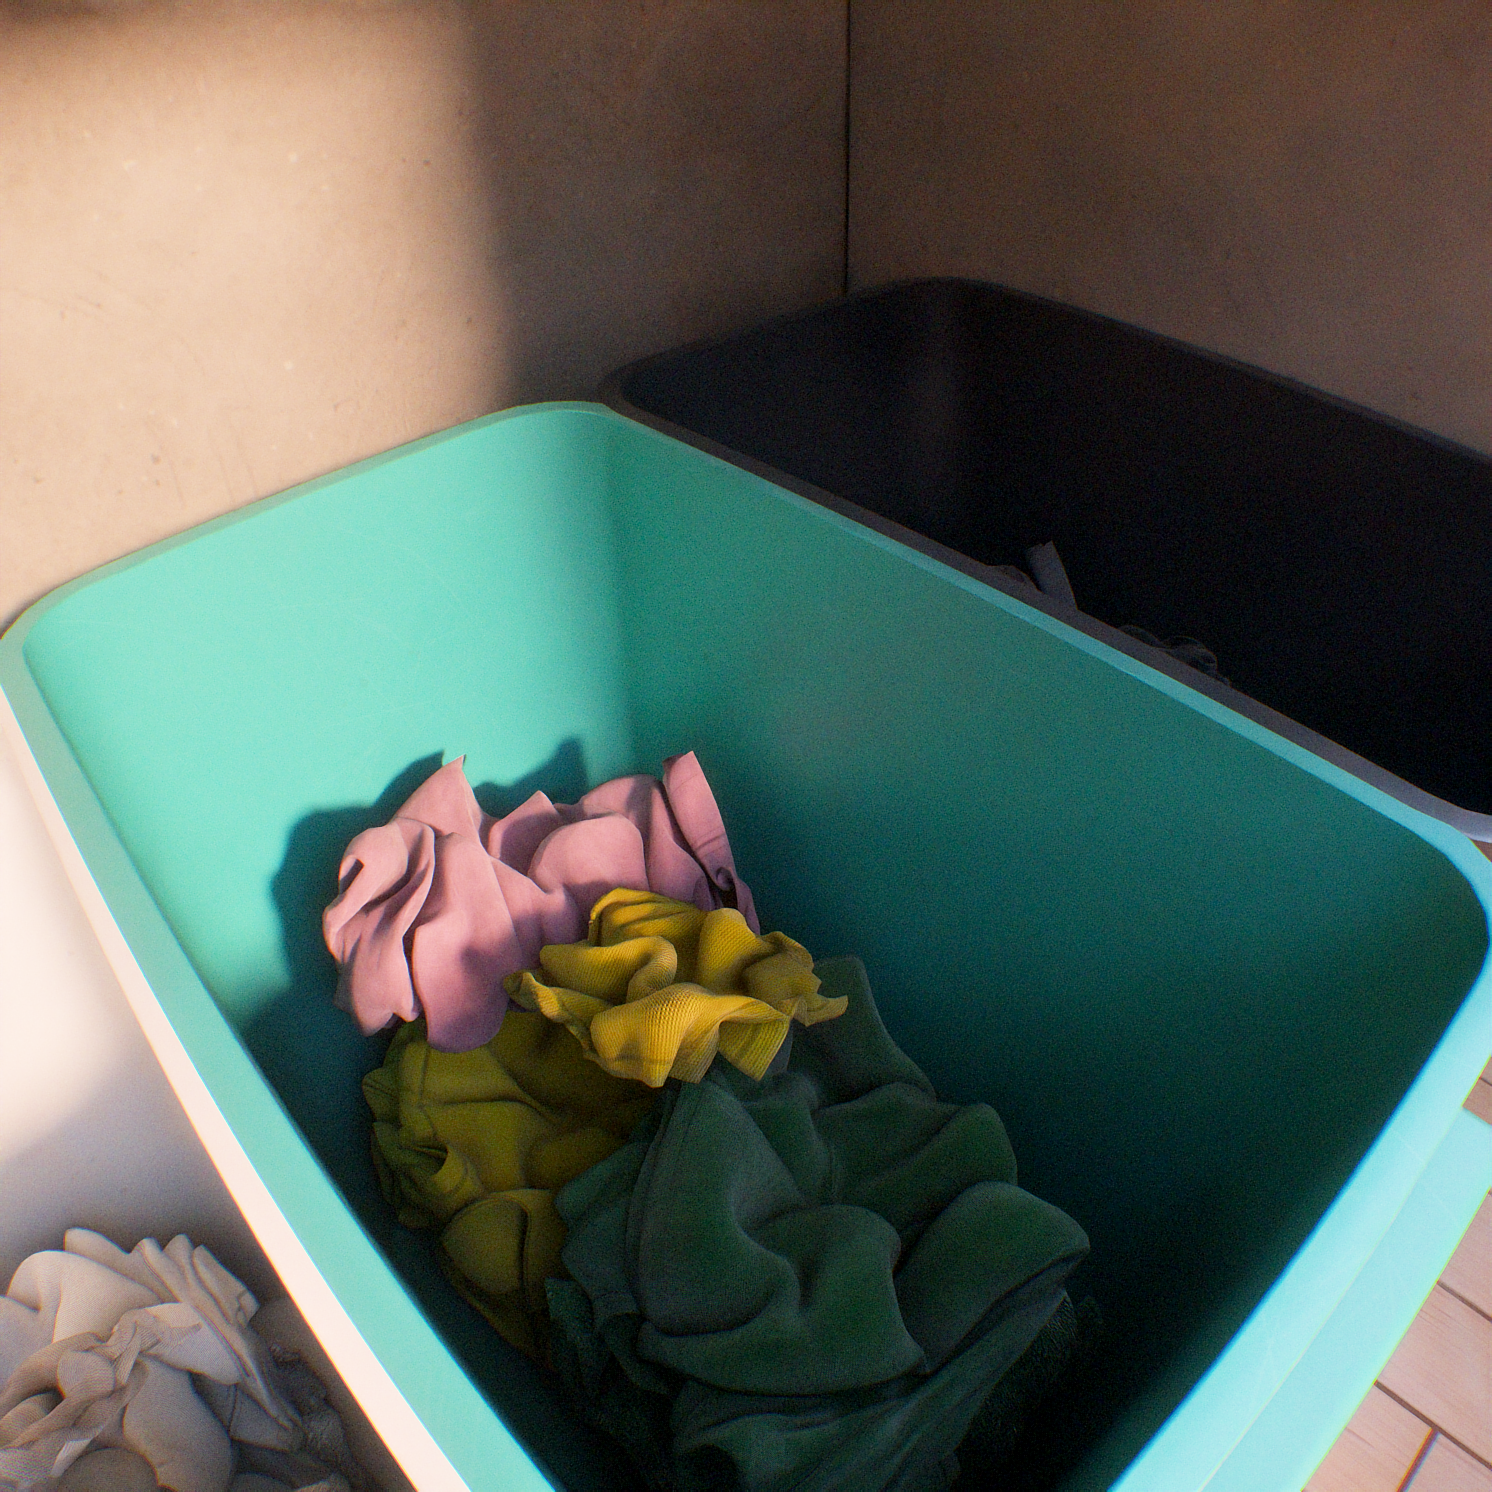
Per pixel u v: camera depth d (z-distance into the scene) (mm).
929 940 430
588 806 465
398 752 489
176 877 429
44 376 391
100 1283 394
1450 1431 500
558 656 524
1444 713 475
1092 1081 389
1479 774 472
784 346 536
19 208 353
